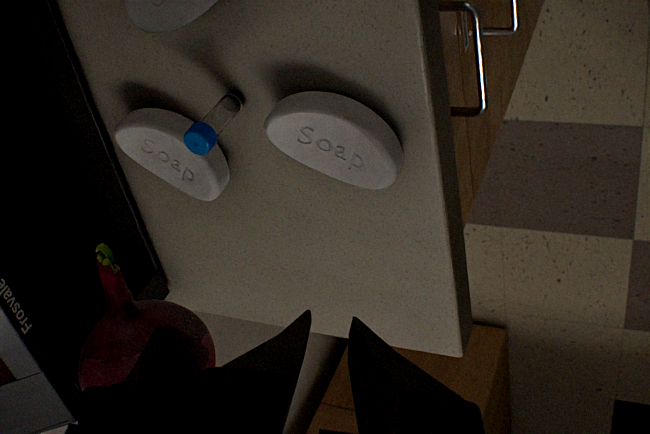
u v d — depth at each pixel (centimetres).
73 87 54.2
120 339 34.1
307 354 180.7
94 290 70.0
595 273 164.9
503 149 152.7
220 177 52.5
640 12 122.0
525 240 166.8
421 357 182.9
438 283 54.4
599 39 128.3
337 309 61.4
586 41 129.6
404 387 22.4
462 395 171.0
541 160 150.6
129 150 53.4
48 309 68.8
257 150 52.5
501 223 166.3
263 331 158.0
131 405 24.7
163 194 60.3
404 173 48.5
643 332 171.0
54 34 51.2
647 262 156.9
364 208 52.2
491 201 163.2
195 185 53.3
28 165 63.6
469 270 180.4
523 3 90.3
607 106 136.4
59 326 66.7
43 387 54.6
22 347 51.7
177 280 68.2
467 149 68.0
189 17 43.5
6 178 66.5
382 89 44.8
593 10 125.3
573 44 131.0
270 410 21.8
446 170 48.6
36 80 55.4
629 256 157.8
